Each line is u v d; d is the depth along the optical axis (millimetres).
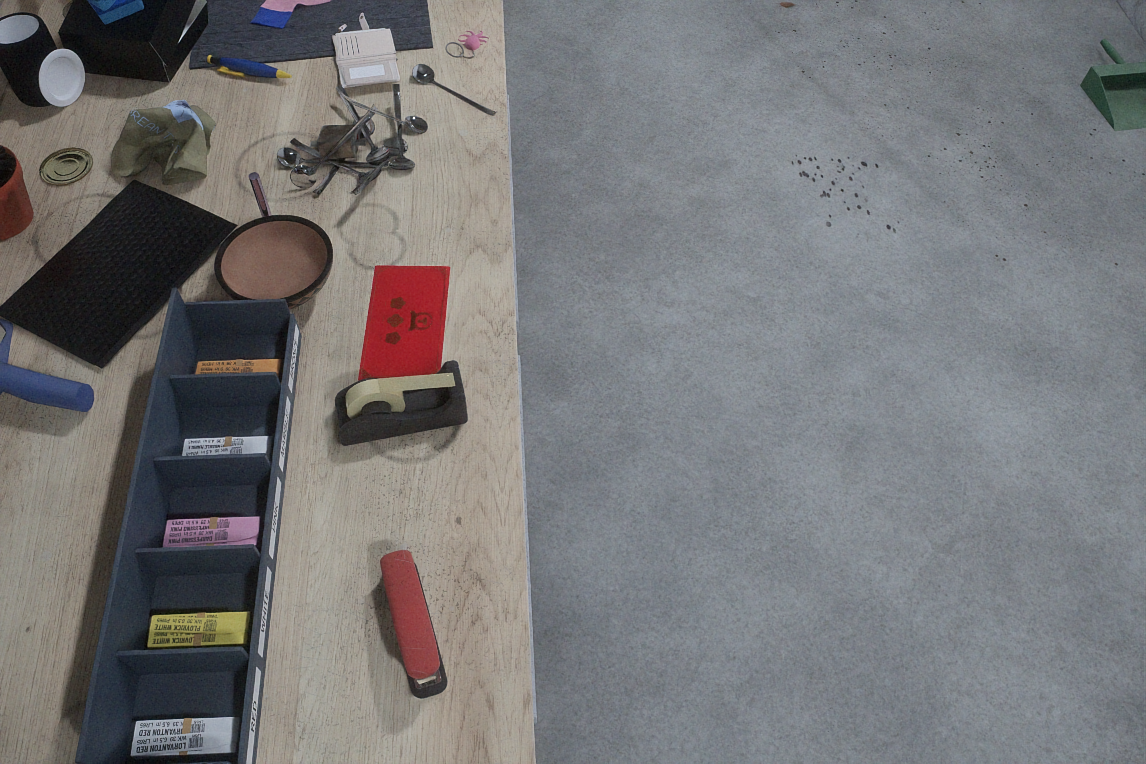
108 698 828
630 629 1855
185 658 865
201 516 999
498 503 1031
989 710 1790
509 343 1152
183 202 1240
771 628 1867
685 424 2126
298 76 1417
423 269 1210
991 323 2328
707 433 2115
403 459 1057
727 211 2504
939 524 2011
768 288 2360
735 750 1733
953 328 2314
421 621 894
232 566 948
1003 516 2027
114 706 840
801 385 2199
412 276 1203
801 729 1758
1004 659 1848
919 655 1847
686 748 1731
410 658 874
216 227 1224
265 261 1175
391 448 1064
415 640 883
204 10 1445
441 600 967
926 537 1992
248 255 1169
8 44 1262
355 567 983
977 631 1879
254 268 1166
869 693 1801
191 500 1008
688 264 2394
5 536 983
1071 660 1851
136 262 1181
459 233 1250
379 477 1043
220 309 1087
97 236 1208
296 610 954
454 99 1400
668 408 2148
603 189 2531
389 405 1044
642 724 1753
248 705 854
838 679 1814
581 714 1759
